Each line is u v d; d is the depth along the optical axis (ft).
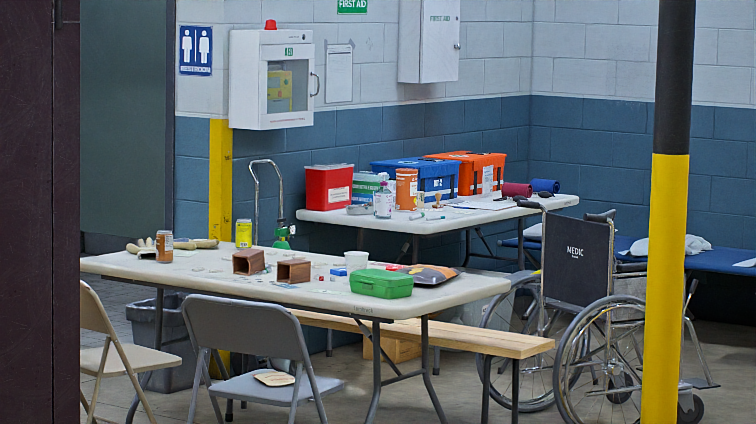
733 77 30.197
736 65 30.143
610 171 31.749
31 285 13.572
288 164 26.304
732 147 30.335
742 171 30.271
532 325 30.094
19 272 13.448
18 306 13.473
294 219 26.567
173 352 24.328
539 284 25.949
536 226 30.720
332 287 19.697
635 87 31.296
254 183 25.634
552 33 32.160
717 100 30.411
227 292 19.872
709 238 30.751
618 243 30.817
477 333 21.884
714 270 28.321
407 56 28.475
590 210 32.063
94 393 19.264
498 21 31.280
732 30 30.123
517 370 21.889
